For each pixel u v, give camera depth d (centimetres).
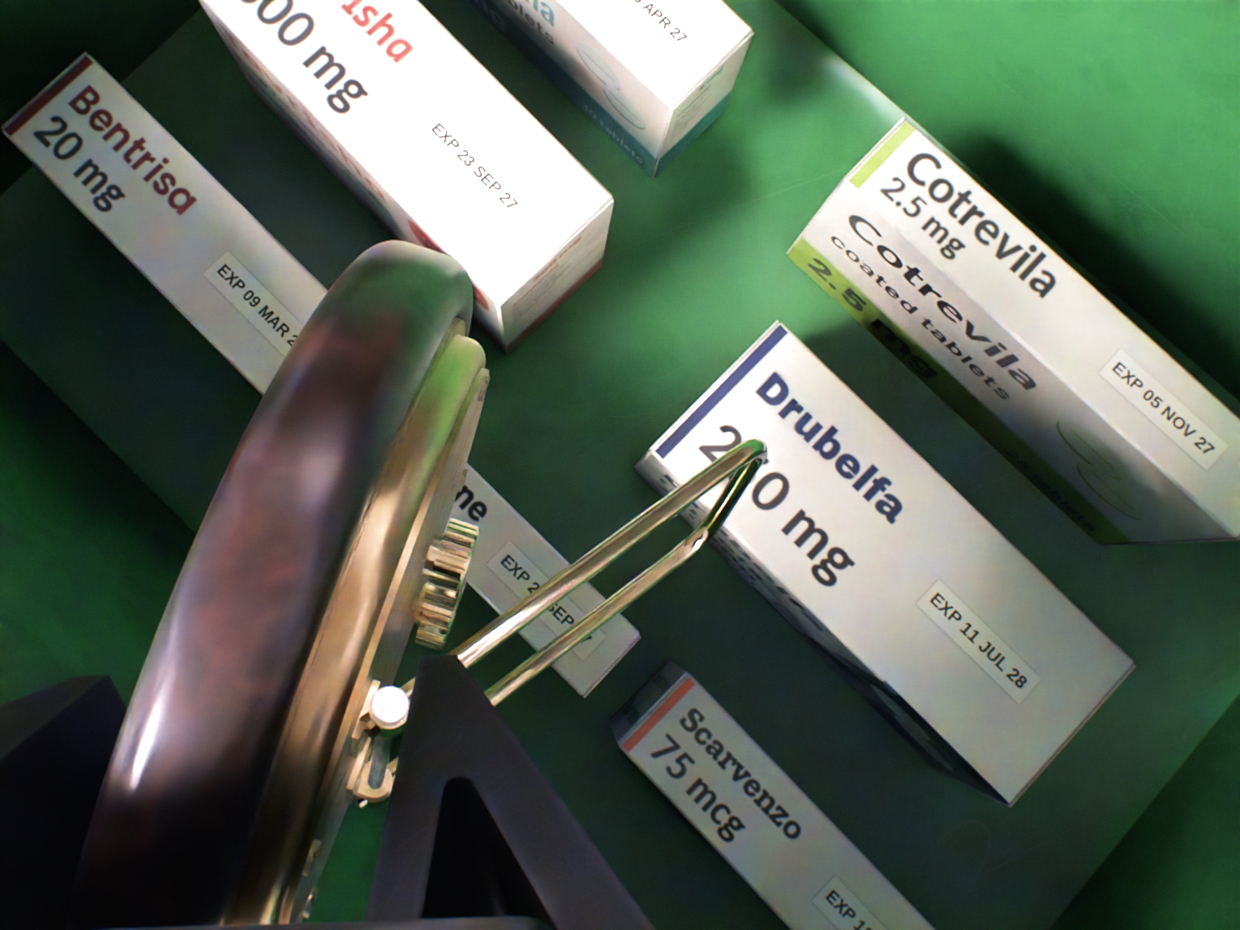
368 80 29.5
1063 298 28.4
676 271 35.6
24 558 23.7
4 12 30.6
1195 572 34.3
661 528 34.3
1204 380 35.1
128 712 10.9
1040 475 33.7
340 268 35.5
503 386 35.0
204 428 34.6
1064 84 30.4
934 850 32.9
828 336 35.3
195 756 10.7
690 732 29.1
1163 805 32.4
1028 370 29.1
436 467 13.3
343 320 12.9
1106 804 33.2
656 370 35.1
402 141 29.3
